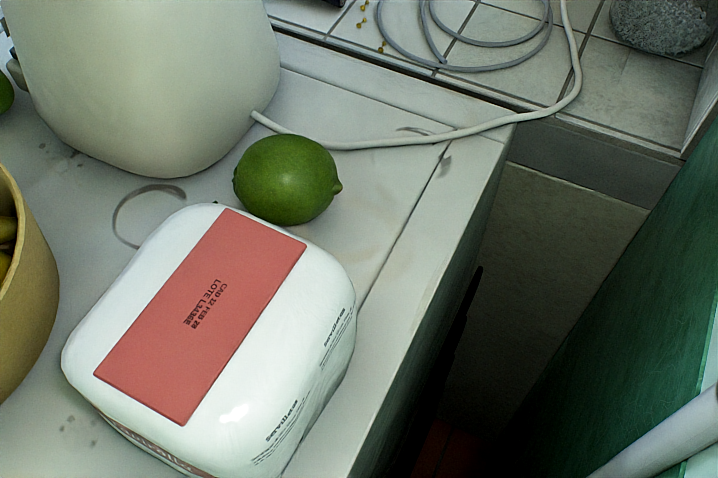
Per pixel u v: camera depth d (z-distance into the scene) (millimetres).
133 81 386
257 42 451
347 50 560
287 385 295
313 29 574
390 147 481
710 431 220
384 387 376
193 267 320
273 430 292
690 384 282
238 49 432
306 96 511
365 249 430
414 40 565
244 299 310
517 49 559
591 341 585
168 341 297
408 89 516
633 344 418
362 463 396
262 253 325
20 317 346
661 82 537
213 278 316
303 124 494
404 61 552
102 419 364
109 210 447
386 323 399
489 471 1066
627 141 501
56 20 370
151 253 331
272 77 483
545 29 575
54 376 378
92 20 362
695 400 226
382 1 588
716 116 447
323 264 328
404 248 430
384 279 417
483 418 1108
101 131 426
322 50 542
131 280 321
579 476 418
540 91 530
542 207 606
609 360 473
